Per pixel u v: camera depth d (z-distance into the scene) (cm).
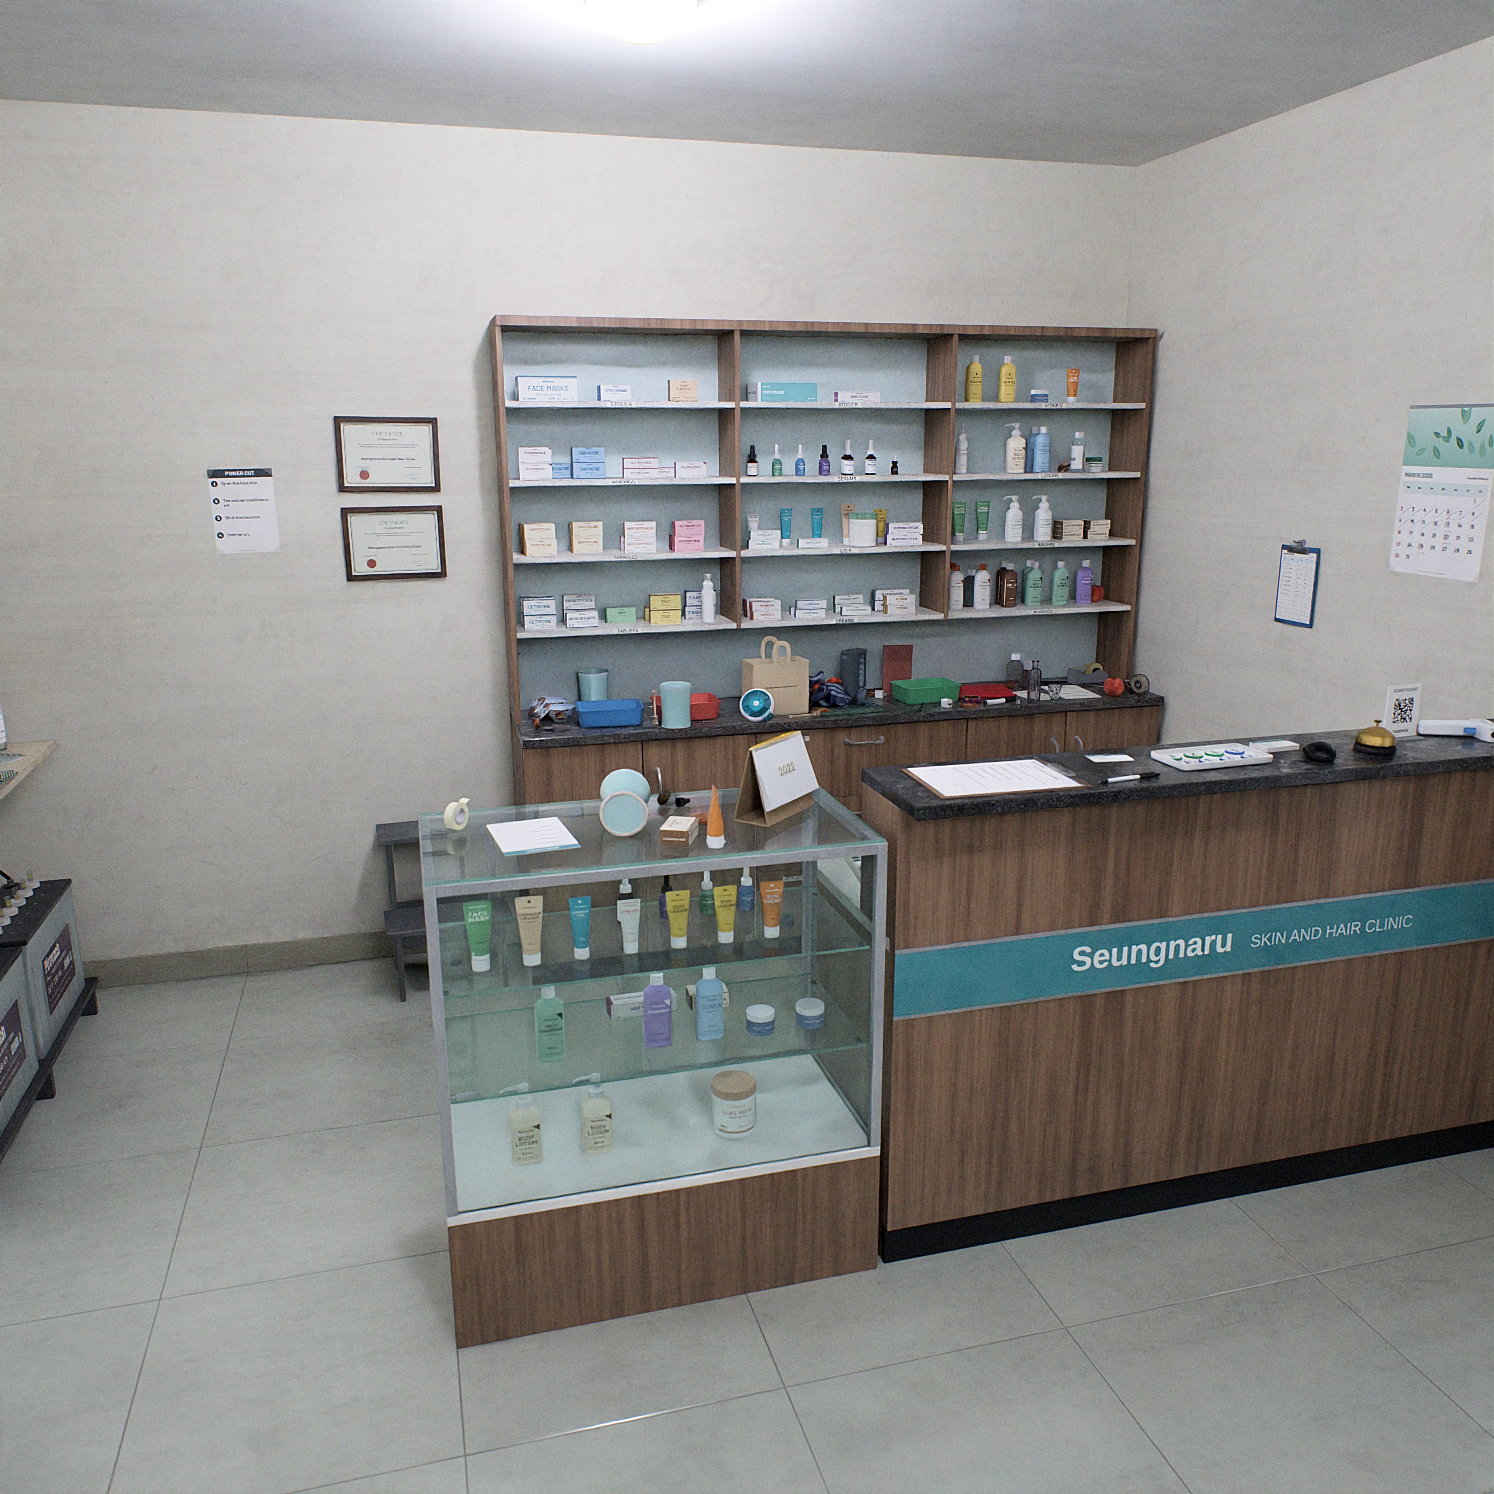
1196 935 270.6
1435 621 326.6
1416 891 284.7
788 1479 214.8
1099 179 437.3
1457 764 268.1
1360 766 261.8
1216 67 322.0
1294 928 277.6
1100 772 258.2
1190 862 266.1
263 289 374.7
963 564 455.9
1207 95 348.4
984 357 439.3
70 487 373.2
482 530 408.6
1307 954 280.4
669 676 435.6
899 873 247.5
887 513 443.2
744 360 416.8
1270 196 375.5
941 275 430.1
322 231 375.3
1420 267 323.3
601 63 316.0
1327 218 353.6
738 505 405.9
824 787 415.6
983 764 263.3
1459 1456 219.0
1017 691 449.9
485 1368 240.8
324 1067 356.9
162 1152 314.7
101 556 379.9
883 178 416.9
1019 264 436.7
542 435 404.8
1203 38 298.5
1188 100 353.5
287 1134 322.5
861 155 413.1
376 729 414.5
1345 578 356.7
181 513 383.1
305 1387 236.2
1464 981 296.0
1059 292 443.1
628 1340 248.1
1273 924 275.7
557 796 391.3
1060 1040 267.9
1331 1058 290.3
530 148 385.4
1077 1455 219.5
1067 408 435.5
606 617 416.0
